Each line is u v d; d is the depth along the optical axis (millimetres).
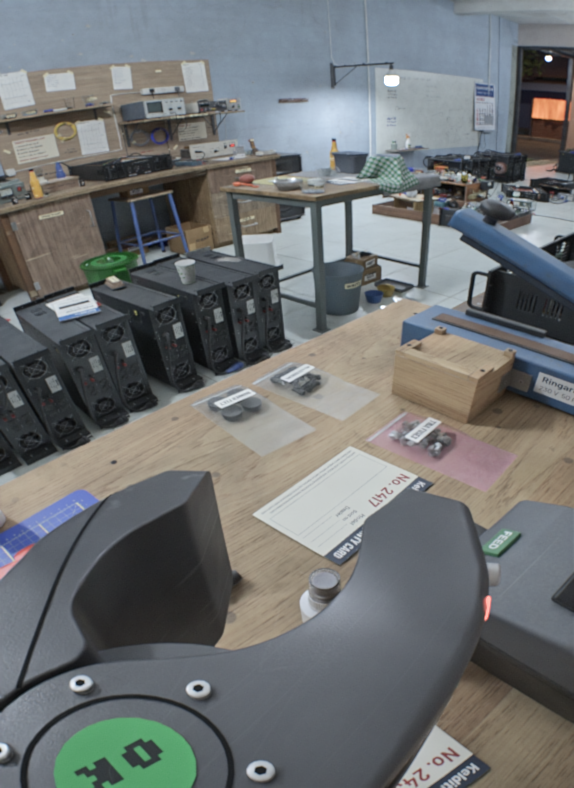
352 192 2096
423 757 277
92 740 50
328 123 4674
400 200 4549
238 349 2233
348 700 58
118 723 53
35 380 1633
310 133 4606
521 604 282
